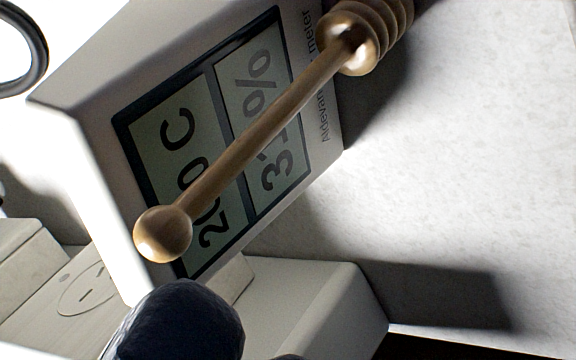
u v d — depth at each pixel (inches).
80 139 6.55
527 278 9.93
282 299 11.91
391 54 8.66
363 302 11.84
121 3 10.91
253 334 11.47
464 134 8.85
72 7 11.67
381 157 9.95
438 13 7.94
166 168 7.38
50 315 12.16
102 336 10.76
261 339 11.26
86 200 7.24
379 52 7.52
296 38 8.47
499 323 10.92
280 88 8.44
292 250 12.83
